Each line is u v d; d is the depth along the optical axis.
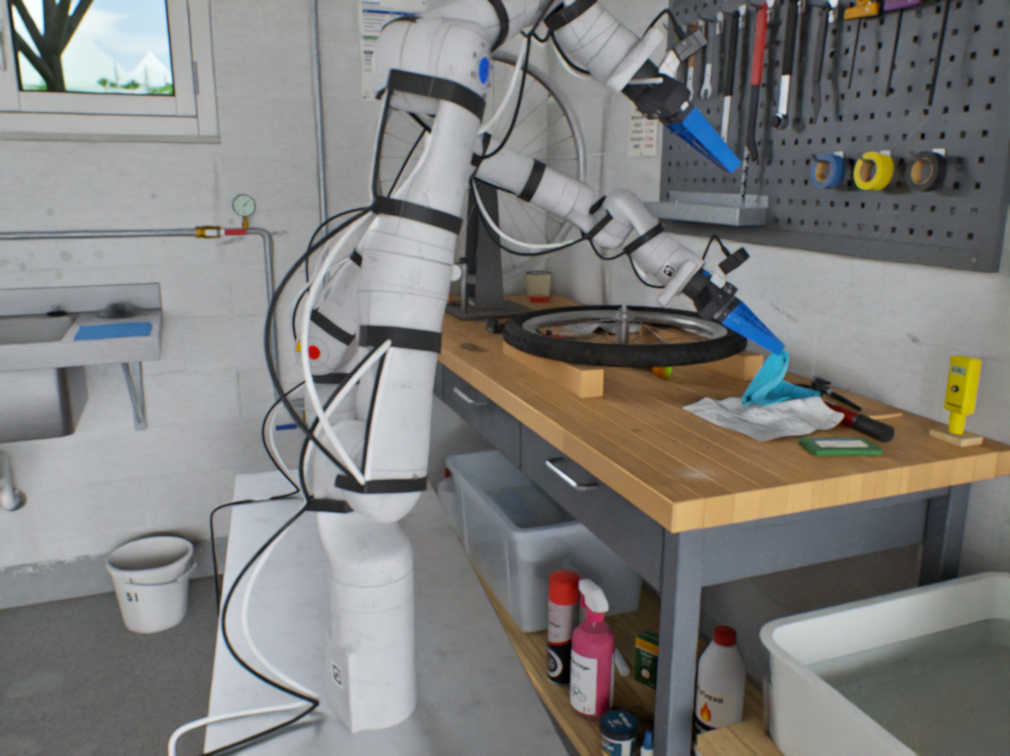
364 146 2.545
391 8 2.477
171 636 2.330
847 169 1.497
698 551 1.102
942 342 1.364
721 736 1.082
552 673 1.753
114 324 2.161
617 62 1.062
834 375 1.603
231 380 2.561
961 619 1.186
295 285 2.566
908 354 1.432
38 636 2.326
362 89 2.500
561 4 1.097
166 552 2.482
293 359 2.616
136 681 2.124
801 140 1.601
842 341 1.575
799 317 1.680
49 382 1.960
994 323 1.273
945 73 1.291
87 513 2.498
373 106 2.528
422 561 1.290
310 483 1.527
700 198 1.925
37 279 2.309
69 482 2.459
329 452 0.785
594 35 1.053
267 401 2.617
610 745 1.521
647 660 1.737
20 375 1.934
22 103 2.262
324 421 0.778
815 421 1.332
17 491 2.404
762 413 1.347
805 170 1.597
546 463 1.395
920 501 1.295
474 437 2.906
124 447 2.493
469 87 0.807
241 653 1.043
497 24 0.934
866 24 1.457
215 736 0.890
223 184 2.426
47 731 1.934
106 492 2.504
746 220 1.697
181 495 2.587
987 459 1.207
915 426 1.333
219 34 2.332
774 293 1.743
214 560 1.517
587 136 2.478
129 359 1.972
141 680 2.128
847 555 1.264
